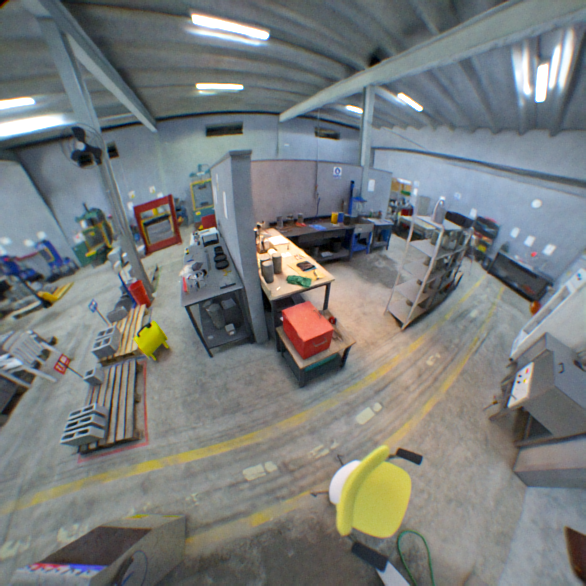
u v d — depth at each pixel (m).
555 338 1.148
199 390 1.781
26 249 2.974
